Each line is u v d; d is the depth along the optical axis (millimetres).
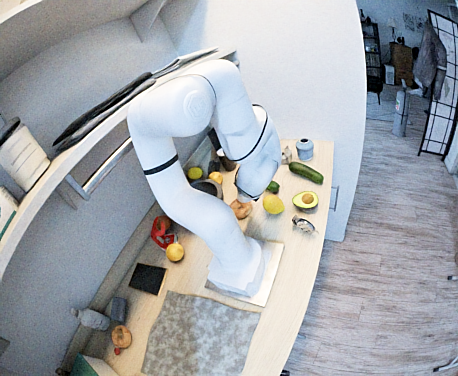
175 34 654
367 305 937
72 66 374
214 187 706
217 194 660
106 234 597
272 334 386
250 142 328
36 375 207
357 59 461
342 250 1283
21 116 280
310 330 993
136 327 490
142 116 240
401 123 1631
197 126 231
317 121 749
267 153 414
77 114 445
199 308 487
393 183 1445
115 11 350
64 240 455
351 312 959
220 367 355
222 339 409
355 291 1042
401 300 825
